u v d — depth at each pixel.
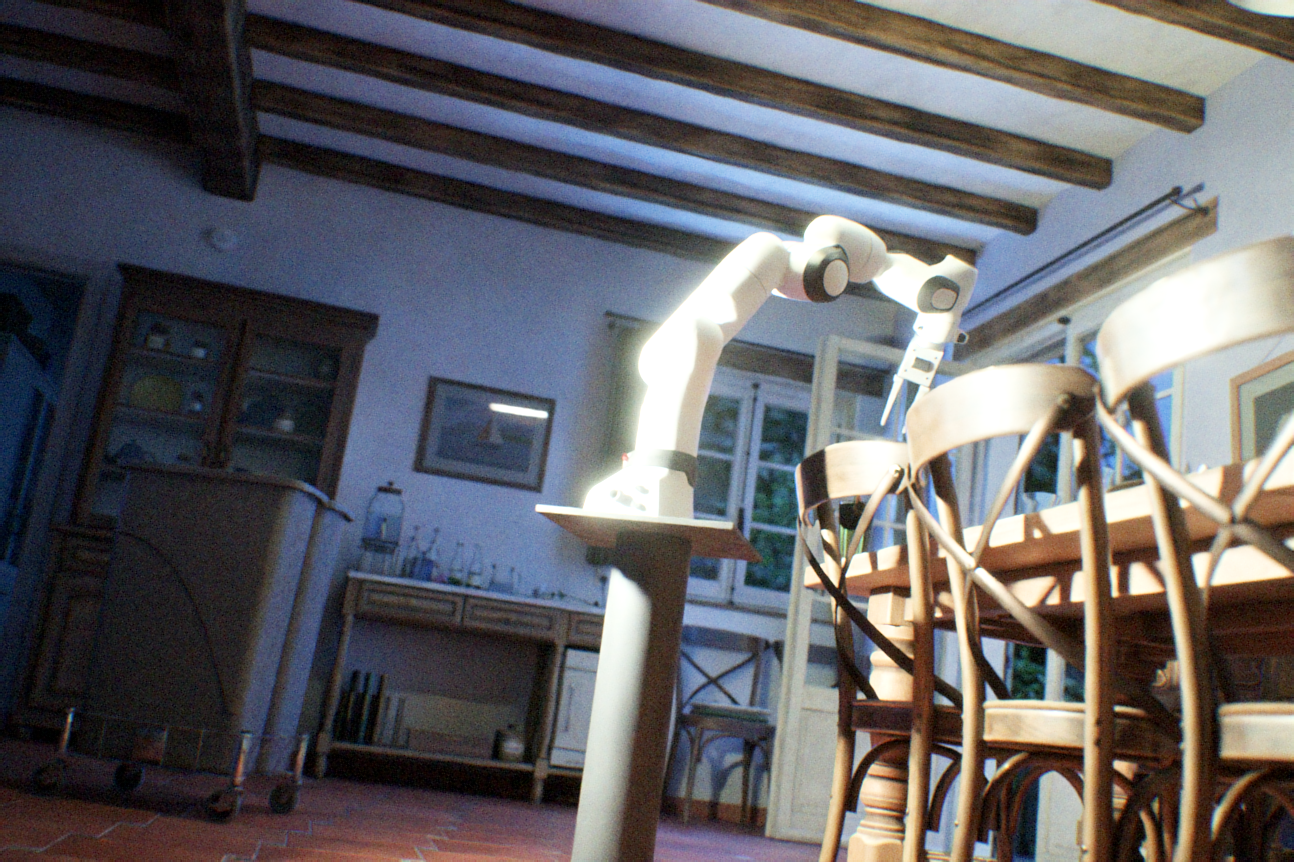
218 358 6.056
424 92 5.390
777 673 6.508
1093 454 1.671
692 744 5.741
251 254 6.212
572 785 6.132
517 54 4.981
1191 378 4.416
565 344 6.541
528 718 6.072
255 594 3.358
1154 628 2.669
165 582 3.372
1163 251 4.707
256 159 6.015
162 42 5.258
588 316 6.602
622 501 2.259
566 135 5.603
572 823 4.772
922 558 2.179
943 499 2.073
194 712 3.298
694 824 5.648
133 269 5.713
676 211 6.247
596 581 6.344
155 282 5.736
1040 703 1.751
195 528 3.394
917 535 2.182
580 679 5.758
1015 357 5.800
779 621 6.563
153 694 3.309
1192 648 1.484
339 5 4.802
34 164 6.024
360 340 5.941
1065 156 5.113
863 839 2.711
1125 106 4.558
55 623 5.296
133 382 5.936
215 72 4.953
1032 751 2.016
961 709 2.164
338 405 5.838
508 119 5.528
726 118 5.261
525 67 5.071
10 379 7.159
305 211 6.320
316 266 6.283
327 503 3.681
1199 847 1.433
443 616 5.611
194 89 5.134
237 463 5.989
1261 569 1.752
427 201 6.492
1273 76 4.276
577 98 5.216
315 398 6.137
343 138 5.941
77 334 5.924
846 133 5.256
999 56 4.436
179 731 3.288
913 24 4.367
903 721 2.216
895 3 4.327
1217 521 1.343
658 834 4.797
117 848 2.520
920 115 4.974
